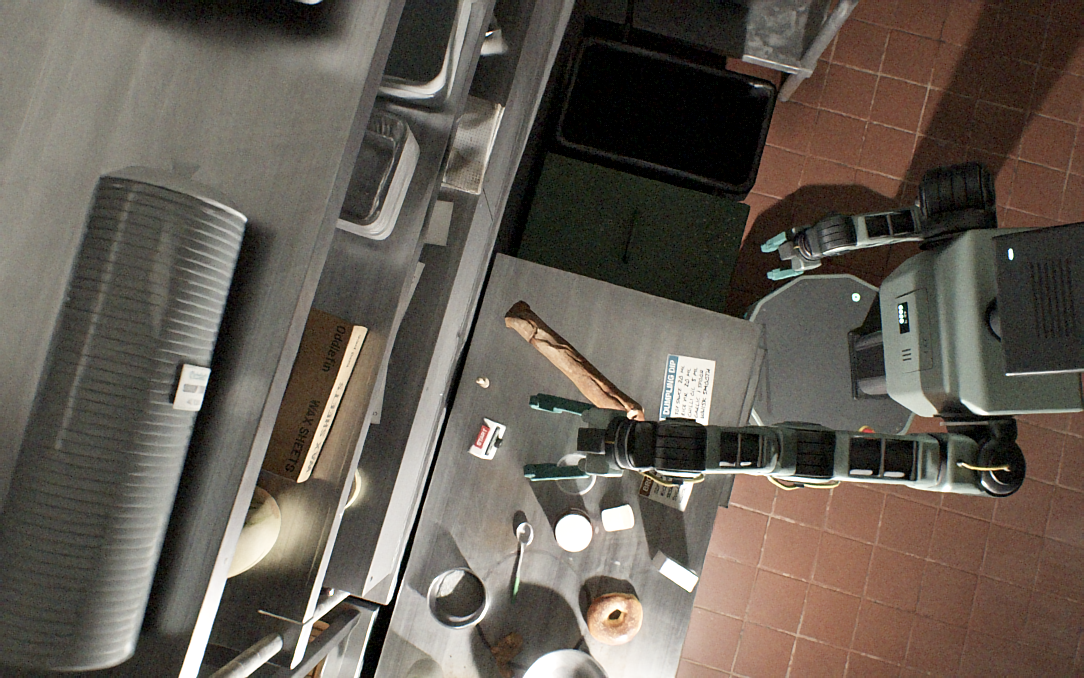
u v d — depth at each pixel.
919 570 2.410
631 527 1.579
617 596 1.545
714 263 1.898
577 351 1.591
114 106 0.749
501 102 1.396
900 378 1.458
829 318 2.234
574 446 1.598
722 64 2.589
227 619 1.079
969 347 1.270
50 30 0.758
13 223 0.739
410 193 1.135
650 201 1.917
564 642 1.559
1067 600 2.393
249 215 0.735
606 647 1.557
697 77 1.997
